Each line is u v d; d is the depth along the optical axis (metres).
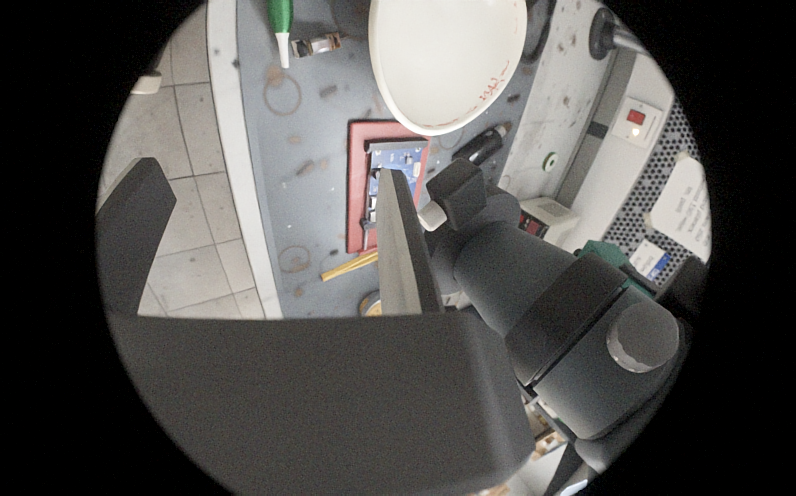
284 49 0.187
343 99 0.246
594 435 0.111
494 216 0.187
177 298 1.051
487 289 0.165
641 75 0.391
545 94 0.404
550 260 0.150
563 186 0.628
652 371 0.098
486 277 0.166
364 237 0.347
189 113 0.741
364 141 0.274
